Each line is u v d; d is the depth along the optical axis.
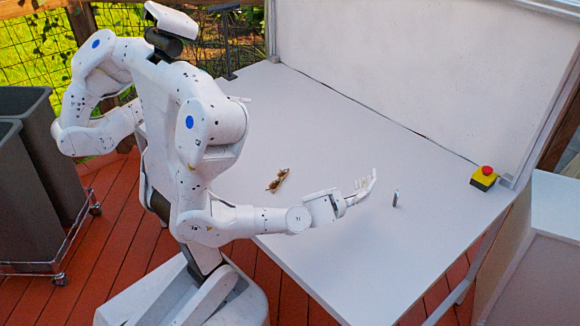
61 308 2.040
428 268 1.282
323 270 1.276
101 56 1.097
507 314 1.789
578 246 1.441
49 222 1.996
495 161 1.591
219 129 0.906
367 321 1.148
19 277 2.175
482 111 1.545
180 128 0.925
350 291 1.220
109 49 1.098
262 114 1.931
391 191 1.542
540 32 1.280
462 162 1.671
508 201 1.504
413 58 1.665
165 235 2.392
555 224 1.461
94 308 2.040
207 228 1.043
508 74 1.411
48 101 1.958
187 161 0.921
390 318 1.155
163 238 2.375
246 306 1.636
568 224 1.461
